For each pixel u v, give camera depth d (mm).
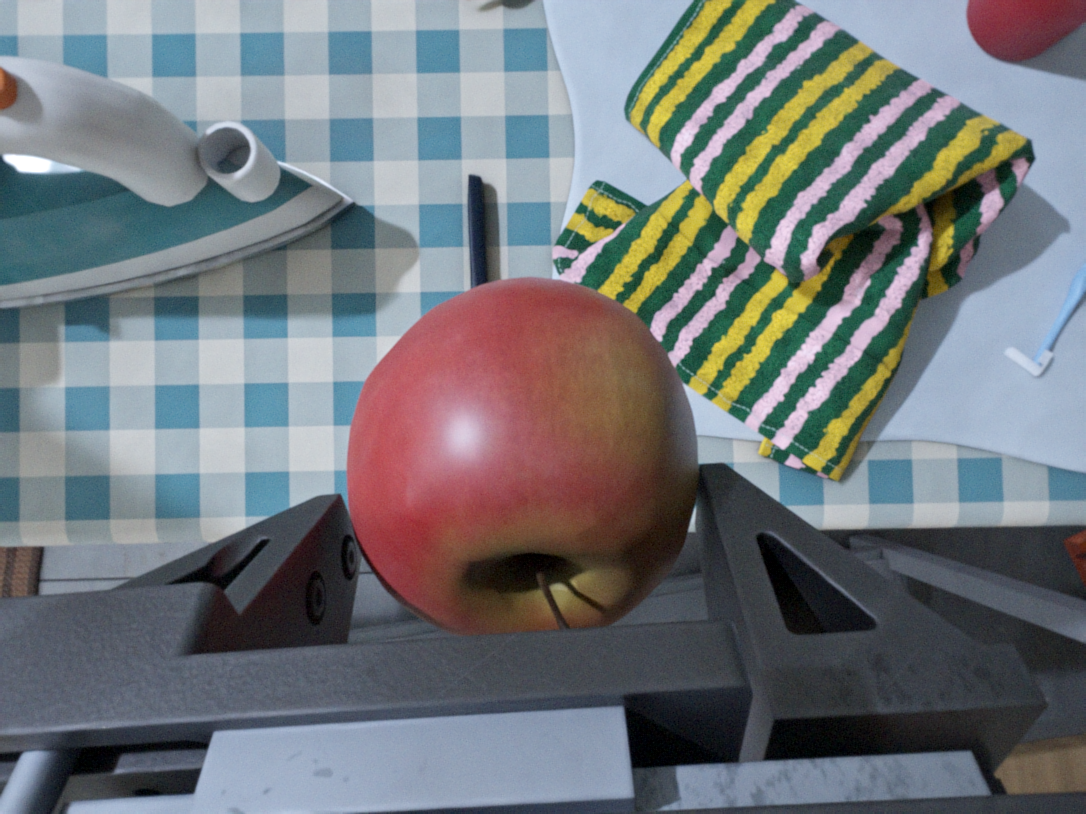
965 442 402
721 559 111
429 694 68
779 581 113
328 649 73
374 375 119
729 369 399
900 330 368
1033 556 1278
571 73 407
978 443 403
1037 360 400
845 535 1279
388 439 107
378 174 408
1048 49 410
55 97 271
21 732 70
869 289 366
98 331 405
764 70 374
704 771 68
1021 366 402
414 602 112
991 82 409
